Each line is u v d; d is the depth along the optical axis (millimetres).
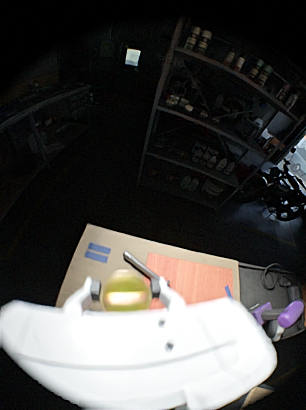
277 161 4685
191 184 1740
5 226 978
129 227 1430
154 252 460
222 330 78
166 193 1835
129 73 3410
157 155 1300
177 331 77
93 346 58
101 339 63
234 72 584
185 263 469
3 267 803
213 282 458
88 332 65
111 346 61
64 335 58
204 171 1382
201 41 491
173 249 486
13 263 864
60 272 1002
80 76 3366
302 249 2249
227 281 474
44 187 1352
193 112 1061
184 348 66
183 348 66
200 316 90
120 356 56
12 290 753
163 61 3001
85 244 405
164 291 123
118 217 1452
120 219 1447
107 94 2954
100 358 52
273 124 3958
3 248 878
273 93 3012
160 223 1564
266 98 749
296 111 3156
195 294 419
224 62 587
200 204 1915
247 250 1734
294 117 683
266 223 2212
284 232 2290
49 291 889
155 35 2246
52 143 1513
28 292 810
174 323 83
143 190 1749
